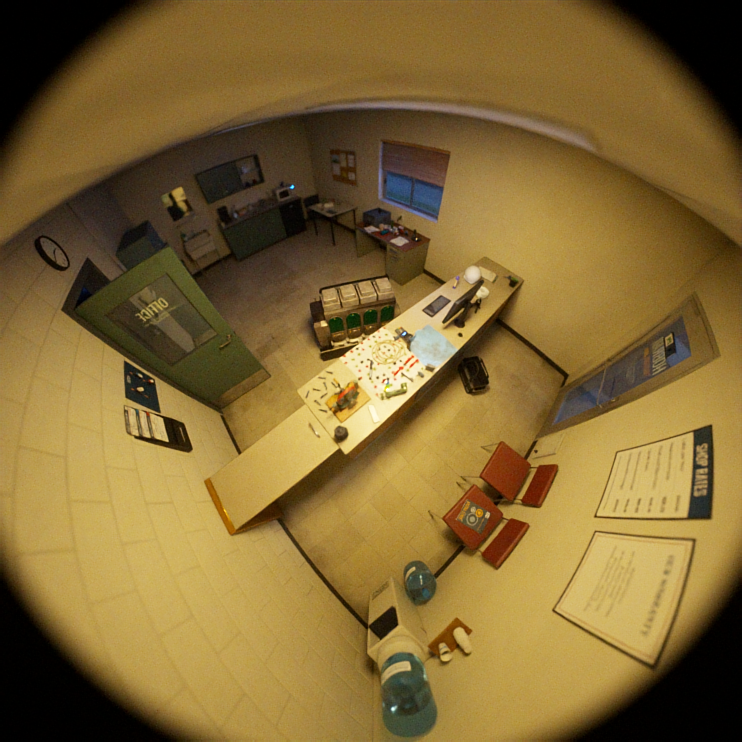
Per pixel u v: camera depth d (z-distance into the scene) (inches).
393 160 111.57
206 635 17.81
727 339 19.69
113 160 12.12
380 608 46.71
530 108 9.13
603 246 60.84
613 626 12.08
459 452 90.57
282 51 3.07
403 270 136.66
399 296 142.84
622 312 66.86
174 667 10.28
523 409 100.36
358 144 118.25
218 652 16.58
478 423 97.48
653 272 49.18
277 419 98.54
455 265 130.98
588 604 18.03
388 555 68.74
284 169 154.46
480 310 86.64
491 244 103.03
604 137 8.48
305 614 39.64
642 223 44.50
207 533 37.66
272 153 137.63
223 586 29.24
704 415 20.00
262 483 52.09
